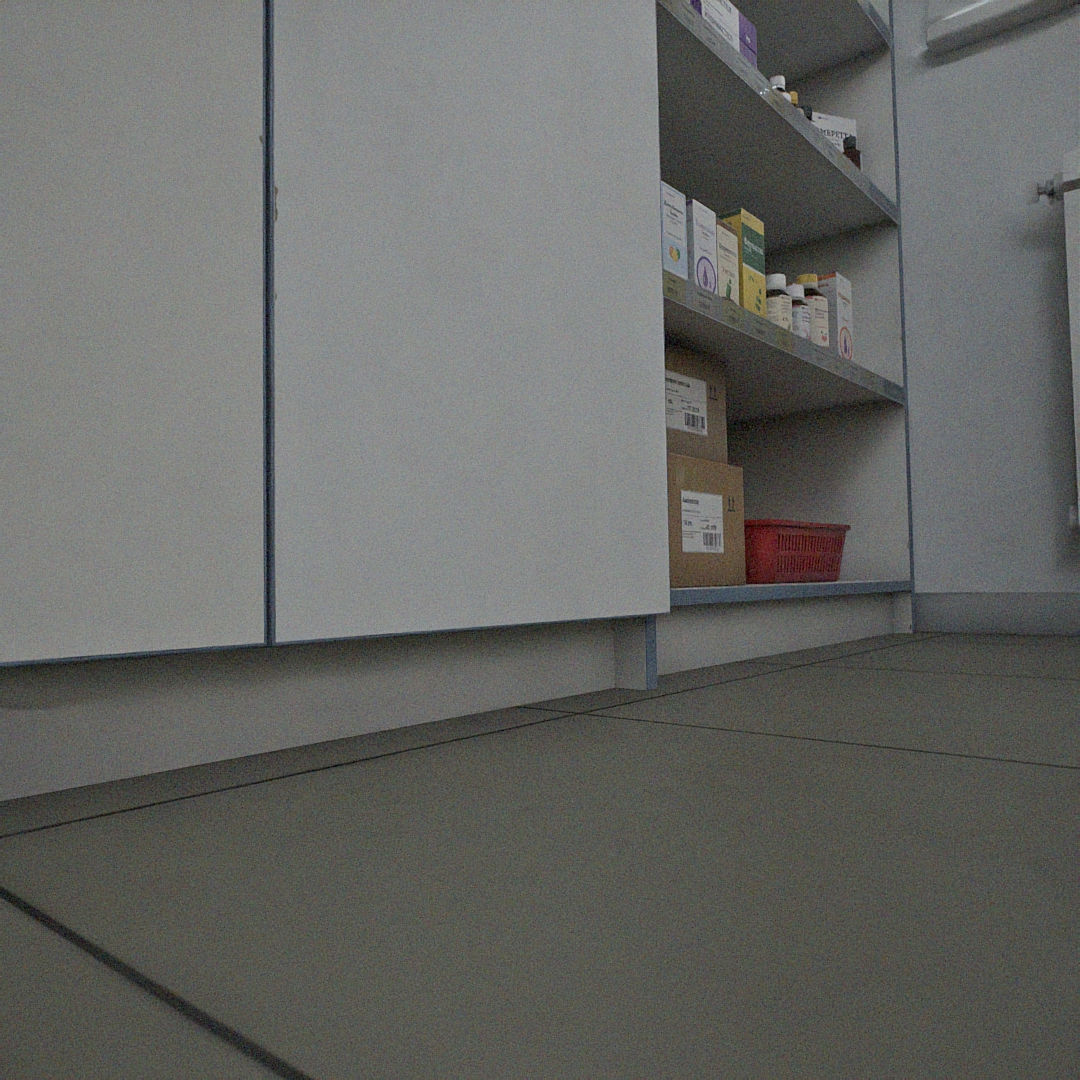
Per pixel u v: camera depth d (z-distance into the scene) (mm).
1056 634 1284
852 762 450
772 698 688
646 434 733
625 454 708
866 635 1311
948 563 1391
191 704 470
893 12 1463
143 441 402
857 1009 195
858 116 1463
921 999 198
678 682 803
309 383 474
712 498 1023
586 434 668
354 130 505
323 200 486
